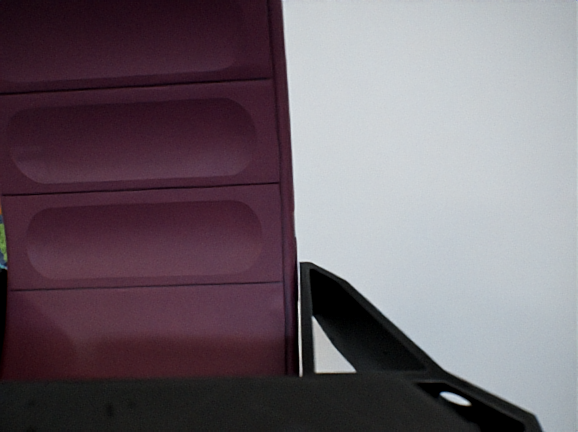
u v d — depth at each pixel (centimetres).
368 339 9.9
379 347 9.6
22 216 11.2
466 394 8.0
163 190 10.9
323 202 37.5
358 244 35.5
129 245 11.3
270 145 10.5
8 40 9.7
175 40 9.6
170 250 11.2
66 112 10.4
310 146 40.7
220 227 11.1
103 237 11.3
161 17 9.3
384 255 35.2
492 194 39.4
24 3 9.1
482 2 56.0
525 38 52.5
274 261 10.9
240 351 10.7
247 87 10.0
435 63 48.7
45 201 11.1
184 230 11.2
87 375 10.8
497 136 43.4
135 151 10.8
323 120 42.7
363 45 49.4
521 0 57.0
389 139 42.0
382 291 33.5
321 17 51.6
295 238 11.5
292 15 51.3
